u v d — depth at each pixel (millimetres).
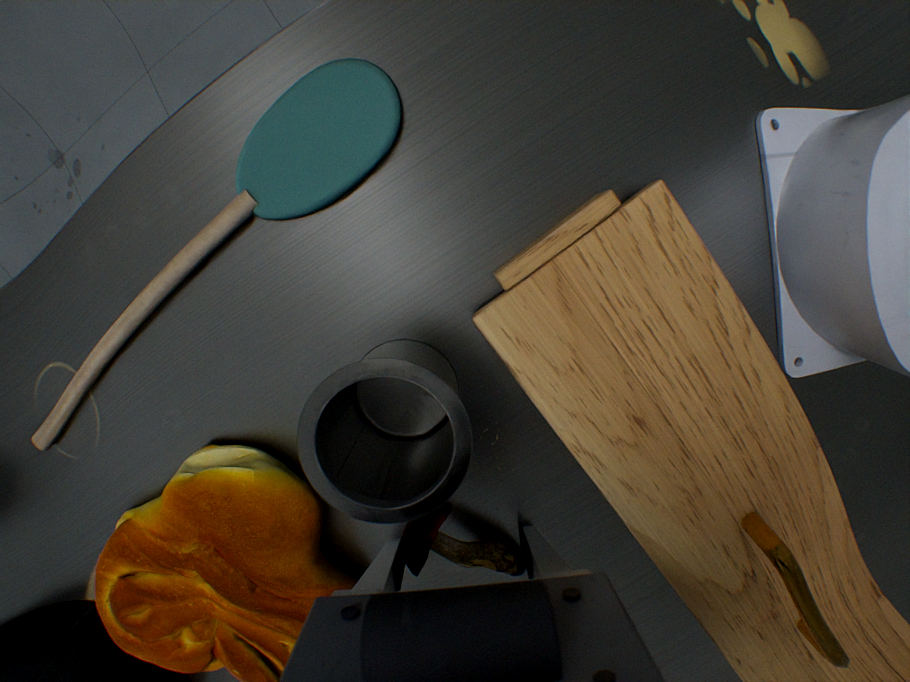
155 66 1006
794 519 246
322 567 249
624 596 276
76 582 273
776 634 261
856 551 253
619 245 221
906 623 262
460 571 272
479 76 230
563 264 222
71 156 1032
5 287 241
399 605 141
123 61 998
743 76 231
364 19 224
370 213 239
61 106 1011
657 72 231
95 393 252
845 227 184
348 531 267
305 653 144
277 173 228
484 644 130
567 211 241
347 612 164
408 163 236
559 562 215
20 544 267
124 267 241
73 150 1030
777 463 240
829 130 211
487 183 238
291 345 249
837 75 230
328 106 223
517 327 226
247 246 241
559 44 228
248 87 228
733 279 248
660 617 280
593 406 233
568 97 232
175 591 221
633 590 276
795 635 262
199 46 1004
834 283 201
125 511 264
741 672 265
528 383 231
